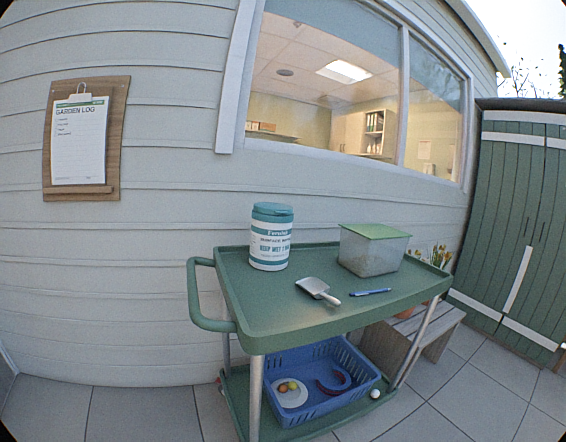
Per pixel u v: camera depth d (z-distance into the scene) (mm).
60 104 418
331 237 1016
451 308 1108
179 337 826
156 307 758
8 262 429
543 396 507
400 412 799
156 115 611
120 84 515
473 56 1284
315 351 971
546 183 909
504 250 1246
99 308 654
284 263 658
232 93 675
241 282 557
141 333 750
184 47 577
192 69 614
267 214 606
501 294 1226
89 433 418
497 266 1293
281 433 589
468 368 1009
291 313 452
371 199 1064
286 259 663
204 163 719
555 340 693
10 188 399
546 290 869
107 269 648
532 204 1029
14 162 393
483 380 868
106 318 673
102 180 566
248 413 664
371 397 760
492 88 1546
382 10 846
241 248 750
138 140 602
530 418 426
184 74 608
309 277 593
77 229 572
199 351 882
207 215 767
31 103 376
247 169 786
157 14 492
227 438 652
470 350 1177
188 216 740
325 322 398
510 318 1110
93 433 430
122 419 574
